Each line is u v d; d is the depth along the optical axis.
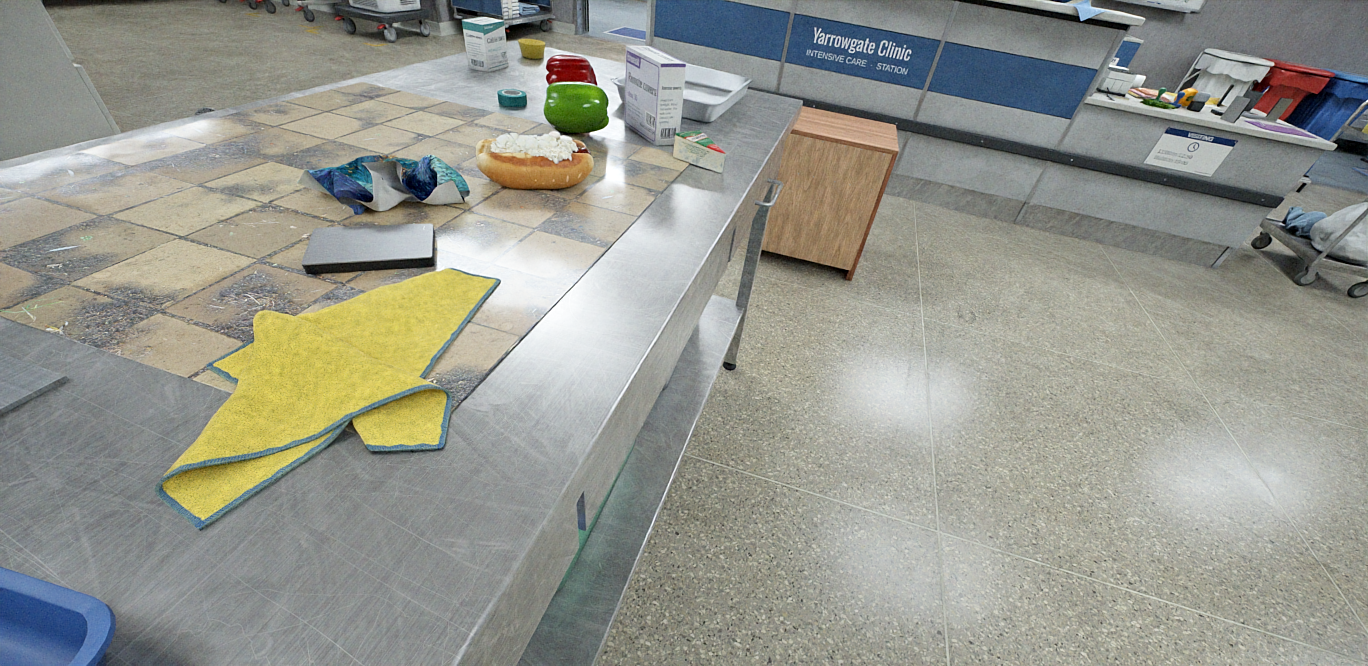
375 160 0.663
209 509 0.316
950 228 3.052
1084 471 1.674
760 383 1.800
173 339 0.419
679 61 0.851
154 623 0.269
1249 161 2.718
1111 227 3.107
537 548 0.340
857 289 2.375
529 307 0.510
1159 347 2.322
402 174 0.626
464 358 0.445
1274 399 2.123
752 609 1.200
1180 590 1.383
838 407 1.757
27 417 0.351
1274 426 1.984
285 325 0.399
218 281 0.481
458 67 1.133
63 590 0.244
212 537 0.306
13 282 0.446
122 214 0.544
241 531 0.311
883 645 1.176
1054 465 1.678
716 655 1.115
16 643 0.253
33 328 0.411
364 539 0.316
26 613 0.249
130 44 3.719
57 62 1.371
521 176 0.685
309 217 0.586
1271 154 2.676
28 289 0.442
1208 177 2.807
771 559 1.302
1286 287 3.015
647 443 1.187
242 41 4.123
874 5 2.749
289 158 0.692
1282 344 2.487
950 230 3.030
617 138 0.917
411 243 0.548
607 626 0.875
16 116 1.329
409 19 4.711
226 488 0.328
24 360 0.386
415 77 1.039
